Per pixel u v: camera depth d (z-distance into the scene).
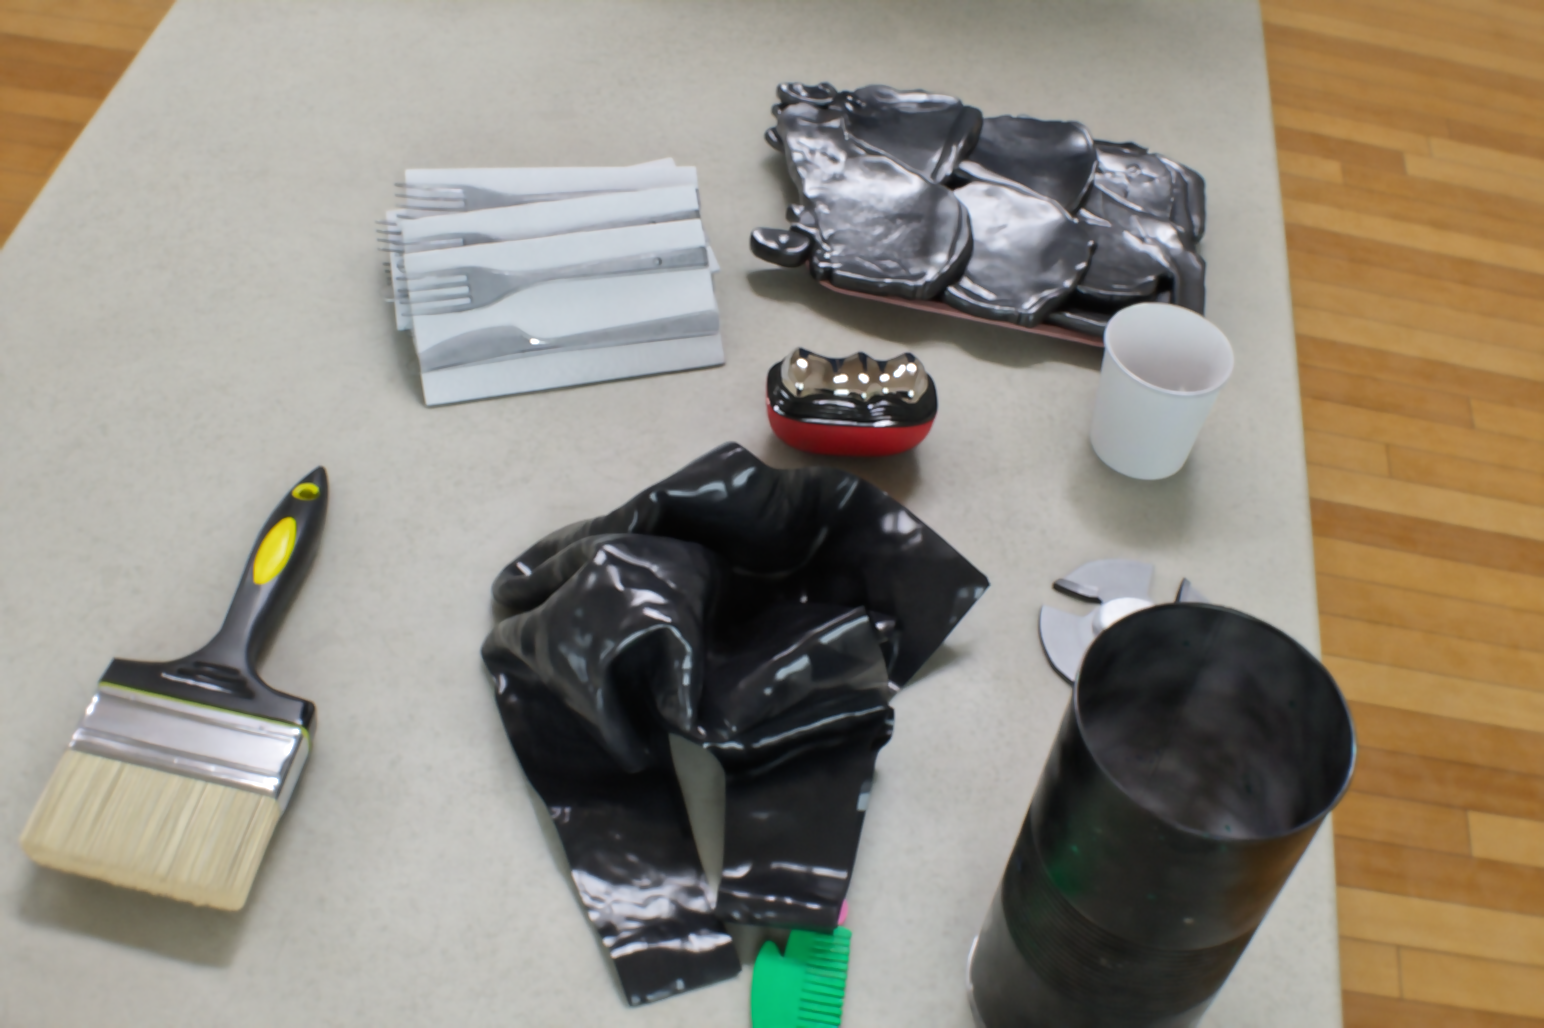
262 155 1.094
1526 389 2.216
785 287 1.056
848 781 0.792
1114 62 1.260
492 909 0.762
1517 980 1.630
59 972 0.718
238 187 1.071
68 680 0.818
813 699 0.787
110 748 0.763
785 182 1.125
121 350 0.967
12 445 0.912
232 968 0.729
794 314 1.041
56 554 0.867
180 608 0.853
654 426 0.968
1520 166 2.561
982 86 1.220
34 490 0.893
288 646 0.845
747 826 0.790
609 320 0.989
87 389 0.945
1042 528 0.946
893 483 0.957
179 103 1.123
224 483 0.910
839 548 0.895
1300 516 0.971
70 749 0.761
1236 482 0.984
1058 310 1.035
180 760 0.764
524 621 0.802
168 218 1.046
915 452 0.975
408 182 0.999
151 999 0.715
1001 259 1.052
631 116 1.156
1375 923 1.661
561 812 0.785
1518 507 2.068
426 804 0.794
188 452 0.922
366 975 0.734
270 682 0.830
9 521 0.878
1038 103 1.214
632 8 1.243
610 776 0.811
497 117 1.142
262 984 0.726
